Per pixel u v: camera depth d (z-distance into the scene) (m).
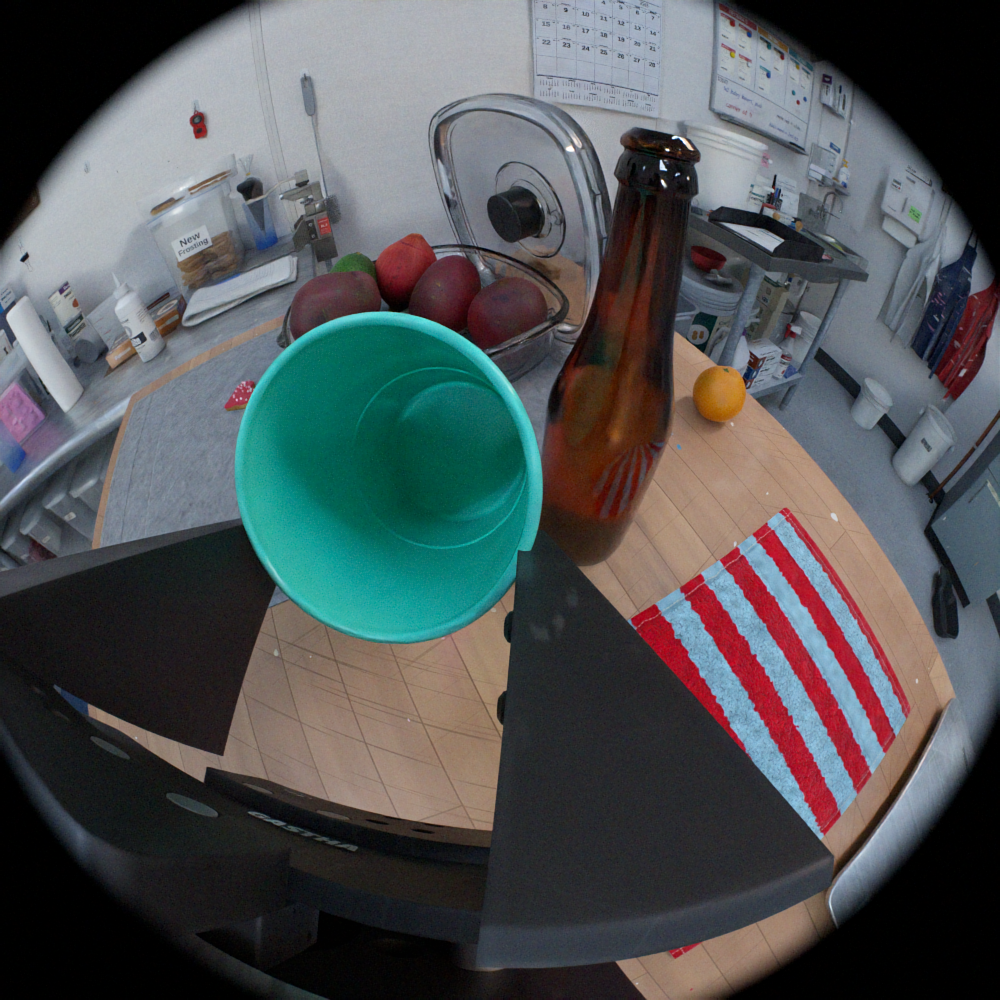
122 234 0.535
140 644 0.051
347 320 0.075
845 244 1.305
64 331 0.550
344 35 0.398
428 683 0.208
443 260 0.327
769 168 1.020
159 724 0.051
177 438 0.333
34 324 0.301
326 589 0.099
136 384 0.449
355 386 0.119
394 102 0.625
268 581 0.099
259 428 0.088
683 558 0.245
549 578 0.062
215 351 0.433
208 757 0.171
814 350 1.301
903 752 0.129
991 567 0.672
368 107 0.613
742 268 1.513
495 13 0.436
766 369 1.288
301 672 0.210
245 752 0.177
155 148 0.411
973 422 0.873
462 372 0.133
